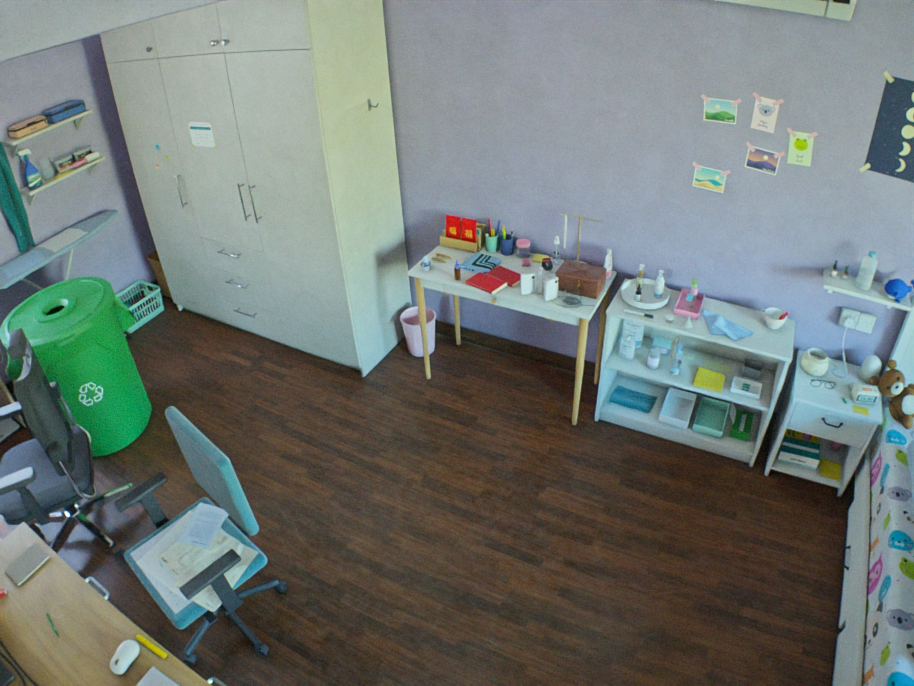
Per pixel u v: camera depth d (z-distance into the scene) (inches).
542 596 96.24
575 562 101.31
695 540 102.65
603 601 94.49
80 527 108.69
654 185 110.01
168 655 59.61
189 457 83.87
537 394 137.80
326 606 96.07
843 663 74.26
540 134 115.77
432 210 138.79
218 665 86.31
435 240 143.17
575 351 140.73
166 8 26.74
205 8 106.63
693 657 84.23
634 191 112.71
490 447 125.20
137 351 158.68
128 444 128.58
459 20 109.99
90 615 63.12
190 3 27.91
